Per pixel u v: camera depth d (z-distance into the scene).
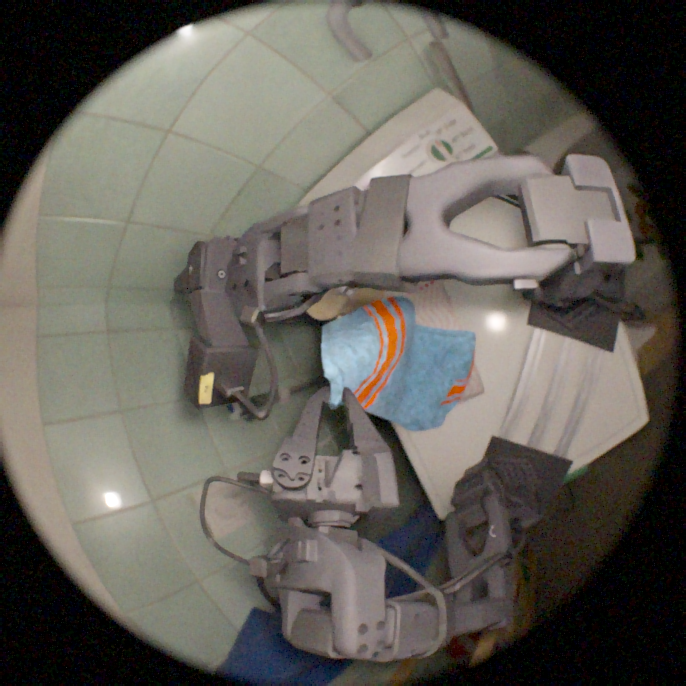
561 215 0.071
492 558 0.106
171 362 0.444
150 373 0.400
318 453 0.599
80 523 0.184
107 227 0.259
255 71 0.176
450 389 0.333
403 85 0.251
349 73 0.216
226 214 0.377
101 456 0.267
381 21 0.135
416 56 0.197
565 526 0.774
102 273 0.319
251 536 0.374
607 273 0.075
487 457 0.275
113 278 0.345
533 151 0.440
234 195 0.349
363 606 0.068
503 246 0.297
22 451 0.159
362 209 0.124
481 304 0.324
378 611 0.069
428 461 0.379
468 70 0.221
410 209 0.110
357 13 0.120
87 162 0.158
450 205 0.104
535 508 0.214
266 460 0.490
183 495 0.336
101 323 0.357
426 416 0.337
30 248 0.177
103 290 0.350
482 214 0.307
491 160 0.085
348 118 0.293
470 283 0.110
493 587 0.121
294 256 0.144
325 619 0.070
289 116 0.259
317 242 0.131
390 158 0.321
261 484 0.138
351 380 0.208
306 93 0.232
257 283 0.159
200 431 0.422
